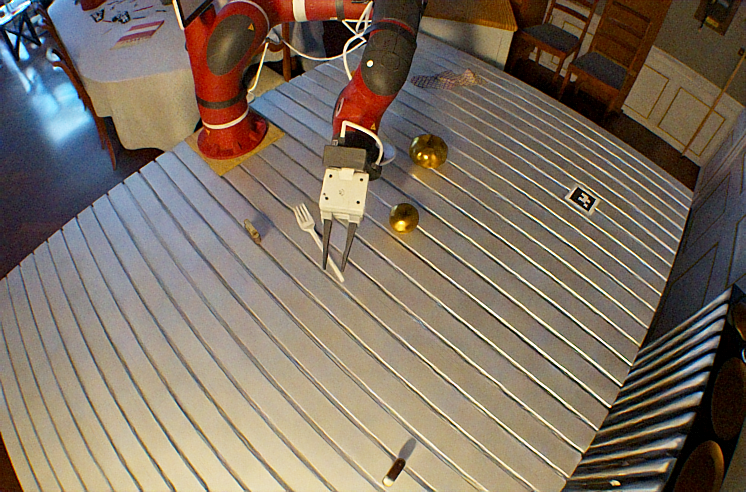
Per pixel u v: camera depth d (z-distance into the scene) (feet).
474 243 2.857
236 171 3.212
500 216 3.018
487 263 2.752
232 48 2.457
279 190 3.094
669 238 2.942
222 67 2.544
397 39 1.921
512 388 2.236
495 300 2.584
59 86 9.566
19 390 1.990
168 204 2.995
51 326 2.305
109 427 1.959
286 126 3.559
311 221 2.903
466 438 2.100
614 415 2.937
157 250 2.735
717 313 2.289
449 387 2.244
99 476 1.768
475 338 2.427
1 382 2.018
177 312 2.456
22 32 11.931
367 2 2.779
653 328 5.201
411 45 1.977
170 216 2.973
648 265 2.775
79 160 7.427
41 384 2.043
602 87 7.109
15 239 6.111
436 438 2.067
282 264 2.703
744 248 3.542
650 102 8.205
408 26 1.976
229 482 1.866
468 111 3.773
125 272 2.623
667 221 3.057
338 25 10.866
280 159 3.299
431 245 2.828
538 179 3.259
